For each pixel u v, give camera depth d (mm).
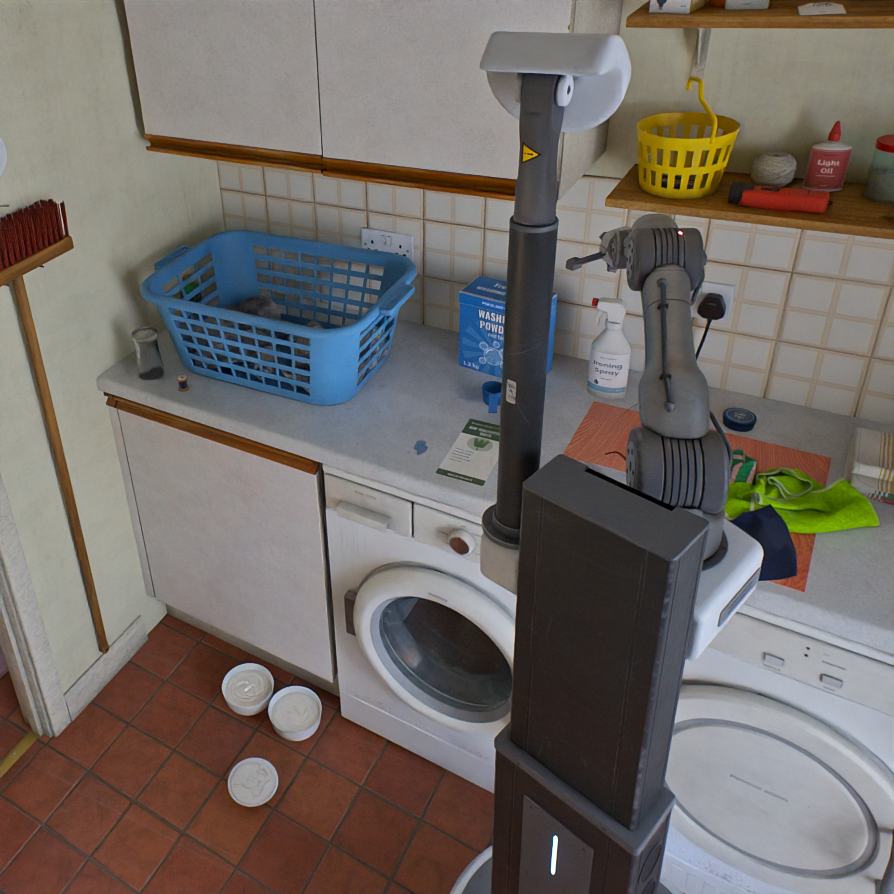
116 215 2188
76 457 2249
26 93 1885
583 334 2097
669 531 978
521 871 1368
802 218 1555
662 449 1098
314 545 2092
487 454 1839
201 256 2326
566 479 1066
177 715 2426
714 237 1838
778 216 1571
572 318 2093
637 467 1103
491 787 2141
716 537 1123
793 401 1903
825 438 1801
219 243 2376
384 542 1960
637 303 1990
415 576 1906
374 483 1890
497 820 1367
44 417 2125
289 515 2094
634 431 1135
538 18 1529
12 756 2363
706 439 1100
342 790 2202
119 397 2254
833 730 1540
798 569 1509
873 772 1511
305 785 2221
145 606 2641
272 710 2350
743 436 1826
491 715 1974
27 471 2115
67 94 1979
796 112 1669
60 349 2122
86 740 2386
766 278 1820
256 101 1929
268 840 2112
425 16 1636
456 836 2086
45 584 2253
